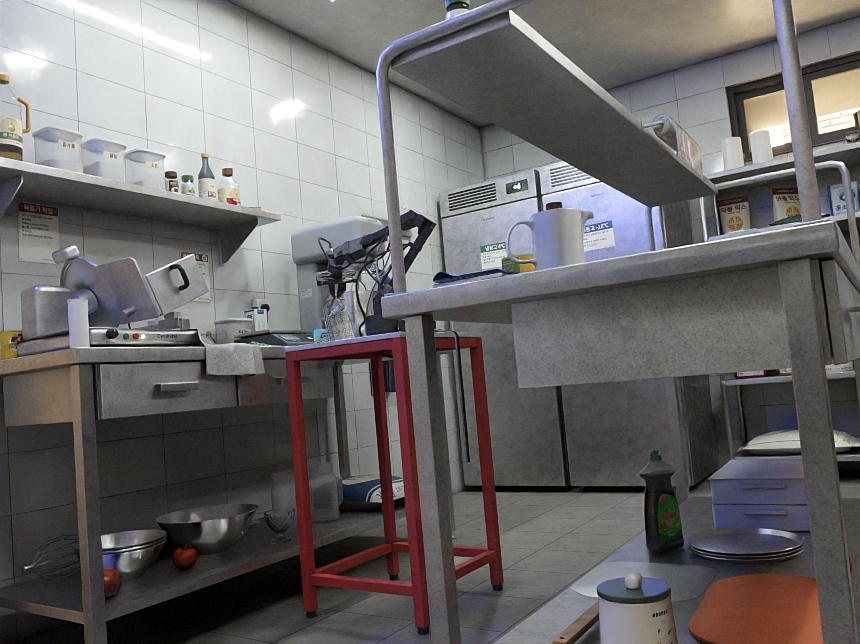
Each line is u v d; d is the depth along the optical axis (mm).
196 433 2985
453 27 1289
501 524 3504
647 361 1145
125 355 1948
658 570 1787
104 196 2561
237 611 2433
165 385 2027
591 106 1680
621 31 4090
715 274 1092
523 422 4393
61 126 2636
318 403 3626
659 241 3968
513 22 1261
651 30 4107
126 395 1950
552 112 1698
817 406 974
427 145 4805
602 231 4146
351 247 2470
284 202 3588
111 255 2750
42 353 1917
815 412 975
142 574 2221
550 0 3681
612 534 3088
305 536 2312
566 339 1220
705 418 4299
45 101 2594
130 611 1916
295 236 3409
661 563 1852
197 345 2303
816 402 974
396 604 2365
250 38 3518
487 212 4558
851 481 3786
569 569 2603
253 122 3470
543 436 4320
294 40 3792
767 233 985
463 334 2408
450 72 1429
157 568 2287
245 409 3222
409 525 2083
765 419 4360
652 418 3969
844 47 4165
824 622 963
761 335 1054
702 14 3962
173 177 2864
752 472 2208
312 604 2300
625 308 1166
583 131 1853
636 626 1157
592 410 4157
